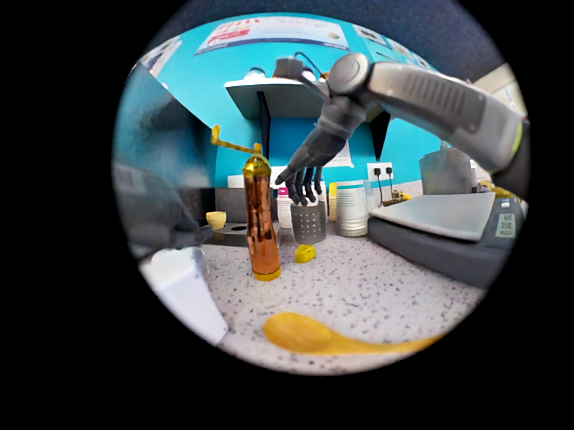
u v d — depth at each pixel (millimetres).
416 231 139
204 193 288
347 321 63
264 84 357
